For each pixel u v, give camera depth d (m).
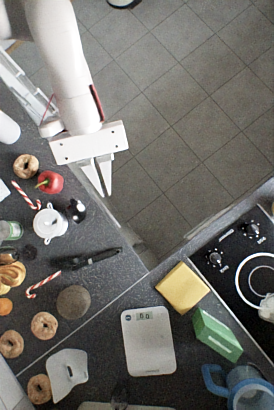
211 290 0.929
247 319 0.901
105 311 0.962
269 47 1.906
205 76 1.938
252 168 1.841
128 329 0.928
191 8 1.999
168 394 0.912
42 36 0.406
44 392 0.934
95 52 2.051
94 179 0.562
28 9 0.389
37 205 1.027
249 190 1.830
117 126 0.506
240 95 1.897
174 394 0.910
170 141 1.922
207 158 1.881
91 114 0.480
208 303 0.926
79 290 0.926
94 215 0.999
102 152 0.526
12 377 0.970
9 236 0.948
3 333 0.974
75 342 0.963
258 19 1.934
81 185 1.016
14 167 1.020
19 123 1.068
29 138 1.057
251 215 0.931
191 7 2.000
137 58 2.008
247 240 0.925
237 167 1.853
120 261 0.972
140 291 0.955
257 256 0.917
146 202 1.900
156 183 1.905
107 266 0.976
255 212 0.931
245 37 1.932
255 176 1.834
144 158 1.931
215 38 1.956
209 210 1.846
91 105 0.477
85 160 0.536
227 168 1.860
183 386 0.909
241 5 1.958
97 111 0.489
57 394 0.921
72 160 0.527
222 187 1.851
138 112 1.968
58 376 0.951
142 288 0.955
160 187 1.899
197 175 1.878
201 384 0.903
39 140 1.051
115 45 2.038
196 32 1.977
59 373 0.953
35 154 1.048
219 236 0.936
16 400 0.924
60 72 0.441
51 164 1.037
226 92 1.910
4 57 1.500
